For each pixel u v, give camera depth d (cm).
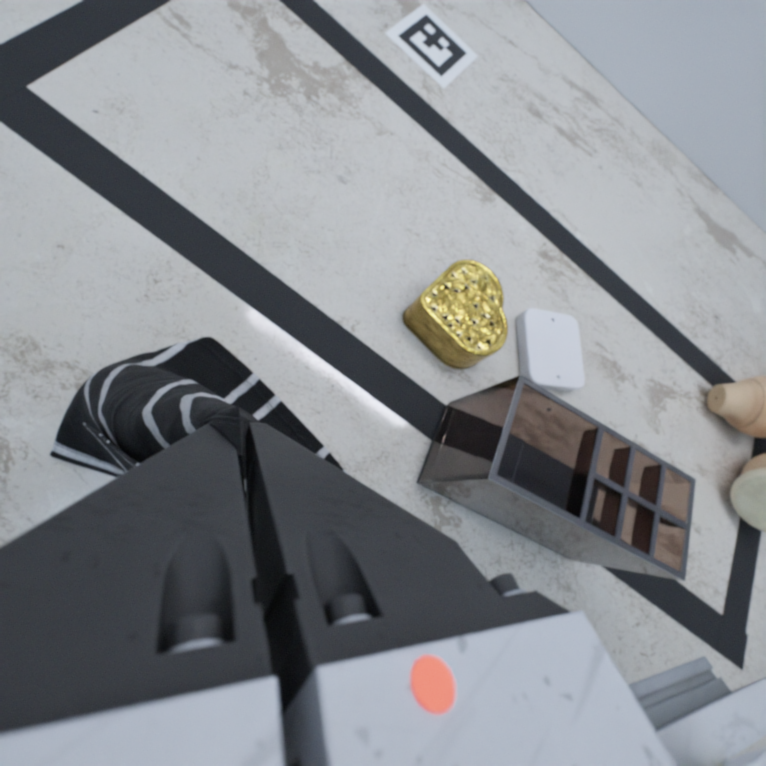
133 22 34.1
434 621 5.3
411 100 43.1
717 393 45.8
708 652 38.7
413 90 43.5
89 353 27.1
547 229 45.4
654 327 47.6
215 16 37.2
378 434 32.7
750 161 56.1
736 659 39.6
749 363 52.3
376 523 7.1
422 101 43.6
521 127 48.2
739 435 48.1
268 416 29.9
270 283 32.7
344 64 41.1
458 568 6.5
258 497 7.8
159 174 31.7
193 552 5.6
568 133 51.1
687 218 55.6
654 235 52.0
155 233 30.5
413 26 46.0
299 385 31.5
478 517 33.9
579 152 50.9
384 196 38.8
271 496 7.1
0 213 27.3
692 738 6.2
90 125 30.8
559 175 48.5
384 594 5.5
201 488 6.8
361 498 7.8
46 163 29.1
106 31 33.1
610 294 46.4
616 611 36.3
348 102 40.1
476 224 41.9
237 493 6.9
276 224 34.1
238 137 34.9
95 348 27.3
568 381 38.9
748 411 43.5
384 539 6.7
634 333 46.2
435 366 36.1
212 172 33.3
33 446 24.9
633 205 52.1
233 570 5.3
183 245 31.0
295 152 36.5
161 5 35.5
